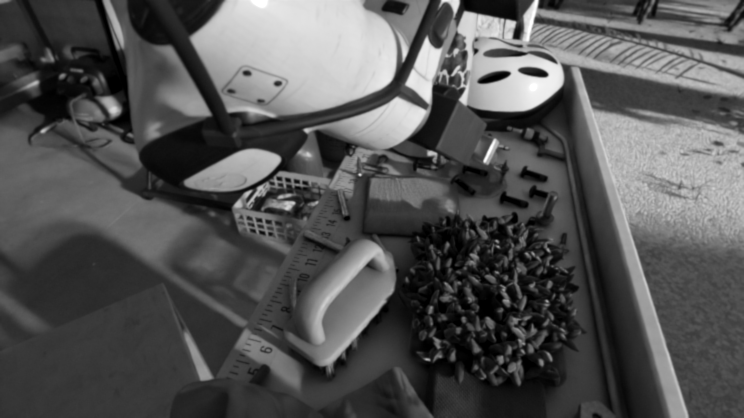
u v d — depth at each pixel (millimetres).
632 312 386
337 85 224
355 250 389
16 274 1665
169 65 187
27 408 483
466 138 351
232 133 209
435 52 291
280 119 239
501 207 586
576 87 762
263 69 194
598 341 421
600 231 506
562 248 462
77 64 2403
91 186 2123
